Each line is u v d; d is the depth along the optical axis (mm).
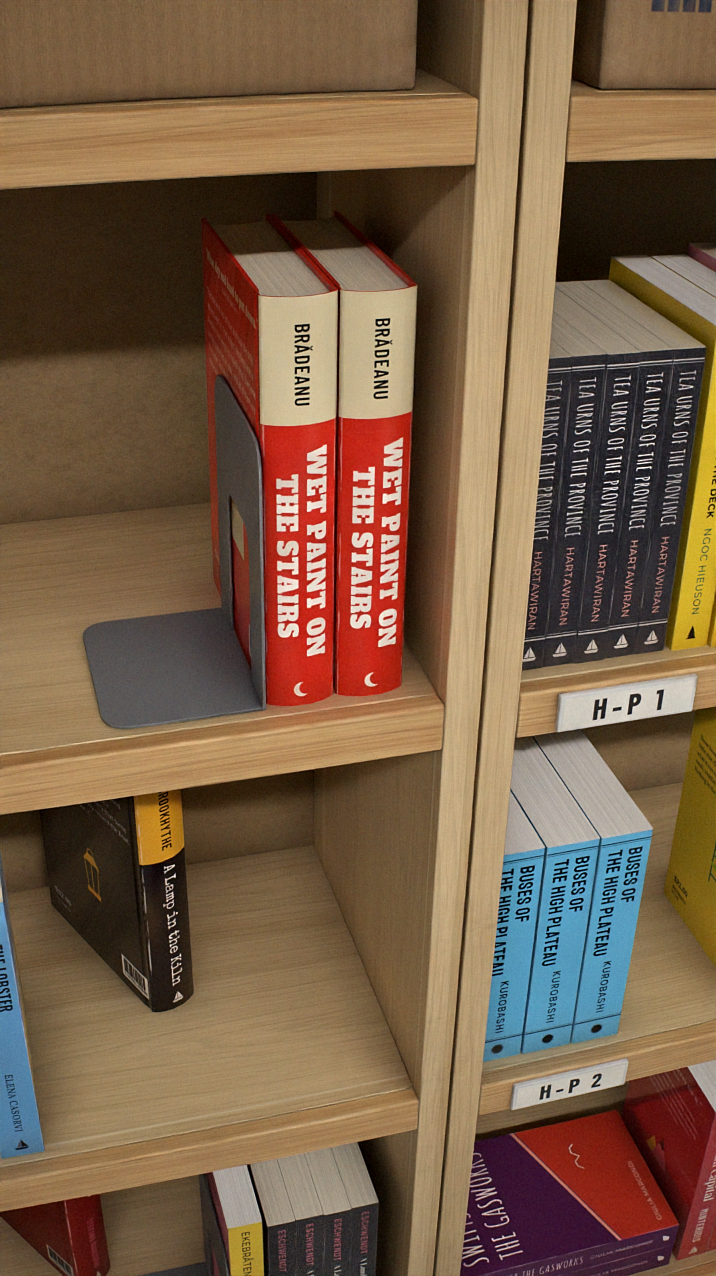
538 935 978
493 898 916
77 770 778
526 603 805
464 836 881
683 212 1040
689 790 1129
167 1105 990
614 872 966
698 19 675
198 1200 1313
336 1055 1035
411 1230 1078
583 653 864
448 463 766
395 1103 996
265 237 804
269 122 632
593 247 1035
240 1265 1076
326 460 752
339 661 821
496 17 635
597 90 682
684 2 669
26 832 1156
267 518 762
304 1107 992
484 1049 1024
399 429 754
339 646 816
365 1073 1020
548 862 945
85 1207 1173
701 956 1130
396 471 766
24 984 1089
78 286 946
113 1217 1292
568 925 981
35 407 980
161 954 1039
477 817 876
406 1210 1083
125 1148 956
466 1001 959
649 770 1314
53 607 915
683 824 1146
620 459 801
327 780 1160
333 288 715
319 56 643
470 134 660
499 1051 1030
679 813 1151
